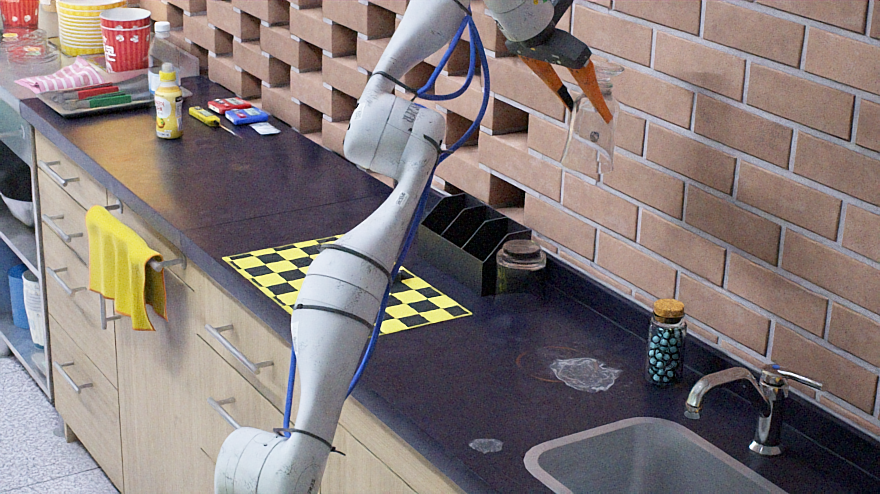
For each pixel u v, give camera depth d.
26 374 4.218
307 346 1.692
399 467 2.196
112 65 3.789
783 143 2.024
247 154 3.159
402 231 1.753
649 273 2.322
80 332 3.518
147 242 3.005
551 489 1.929
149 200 2.899
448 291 2.509
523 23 1.990
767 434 2.003
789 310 2.068
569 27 2.392
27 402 4.065
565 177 2.470
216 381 2.779
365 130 1.756
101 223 3.002
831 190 1.966
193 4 3.733
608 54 2.322
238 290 2.559
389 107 1.763
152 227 2.965
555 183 2.500
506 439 2.049
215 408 2.684
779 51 1.999
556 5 2.040
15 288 4.125
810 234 2.013
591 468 2.068
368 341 2.329
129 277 2.897
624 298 2.375
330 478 2.414
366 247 1.721
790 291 2.060
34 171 3.601
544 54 2.044
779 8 1.985
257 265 2.603
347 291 1.705
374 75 1.796
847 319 1.976
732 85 2.089
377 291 1.727
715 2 2.090
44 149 3.514
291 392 1.755
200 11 3.791
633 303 2.358
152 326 2.900
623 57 2.287
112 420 3.419
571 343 2.328
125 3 3.954
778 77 2.009
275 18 3.357
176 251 2.871
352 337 1.703
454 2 1.846
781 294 2.076
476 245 2.534
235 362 2.681
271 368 2.544
